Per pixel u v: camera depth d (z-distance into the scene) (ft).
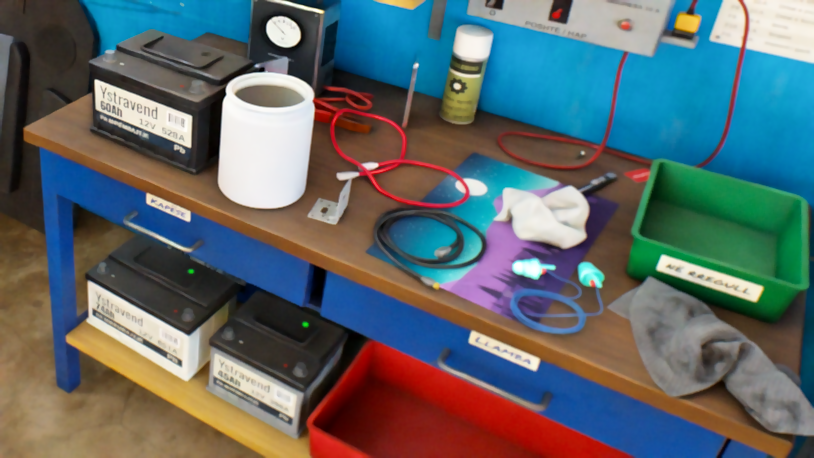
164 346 5.512
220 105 4.573
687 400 3.145
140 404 6.094
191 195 4.408
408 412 5.256
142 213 4.786
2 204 8.248
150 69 4.705
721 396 3.162
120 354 5.706
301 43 5.290
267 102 4.495
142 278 5.717
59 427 5.887
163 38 5.002
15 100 7.630
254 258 4.372
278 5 5.316
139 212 4.799
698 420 3.133
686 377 3.221
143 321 5.556
